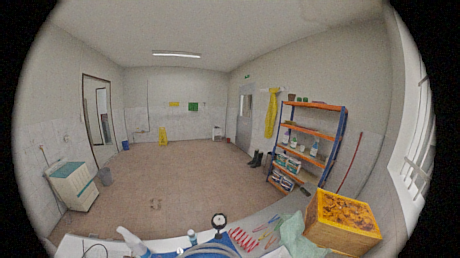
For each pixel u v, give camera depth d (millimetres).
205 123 4072
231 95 3774
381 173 311
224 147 3477
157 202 1226
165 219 1003
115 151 2304
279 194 1518
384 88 378
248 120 2941
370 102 560
